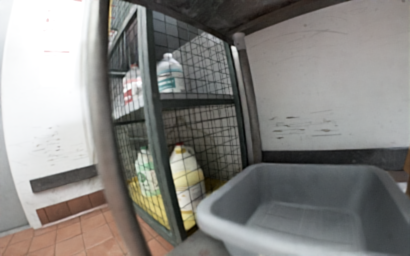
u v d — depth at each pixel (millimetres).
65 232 551
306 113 531
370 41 309
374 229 149
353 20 330
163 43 810
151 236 594
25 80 561
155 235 601
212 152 868
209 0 377
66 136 766
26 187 533
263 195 430
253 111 585
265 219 349
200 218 243
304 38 478
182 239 390
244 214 352
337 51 403
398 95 275
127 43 711
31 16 527
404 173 270
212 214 245
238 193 353
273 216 352
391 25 241
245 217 352
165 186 382
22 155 541
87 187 833
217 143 832
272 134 648
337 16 366
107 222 698
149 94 368
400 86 265
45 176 624
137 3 307
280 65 572
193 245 303
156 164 395
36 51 596
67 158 758
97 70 181
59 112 737
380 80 314
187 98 490
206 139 935
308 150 533
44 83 656
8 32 451
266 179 438
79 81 836
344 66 398
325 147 491
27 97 577
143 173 781
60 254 395
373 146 356
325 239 216
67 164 753
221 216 292
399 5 199
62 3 670
